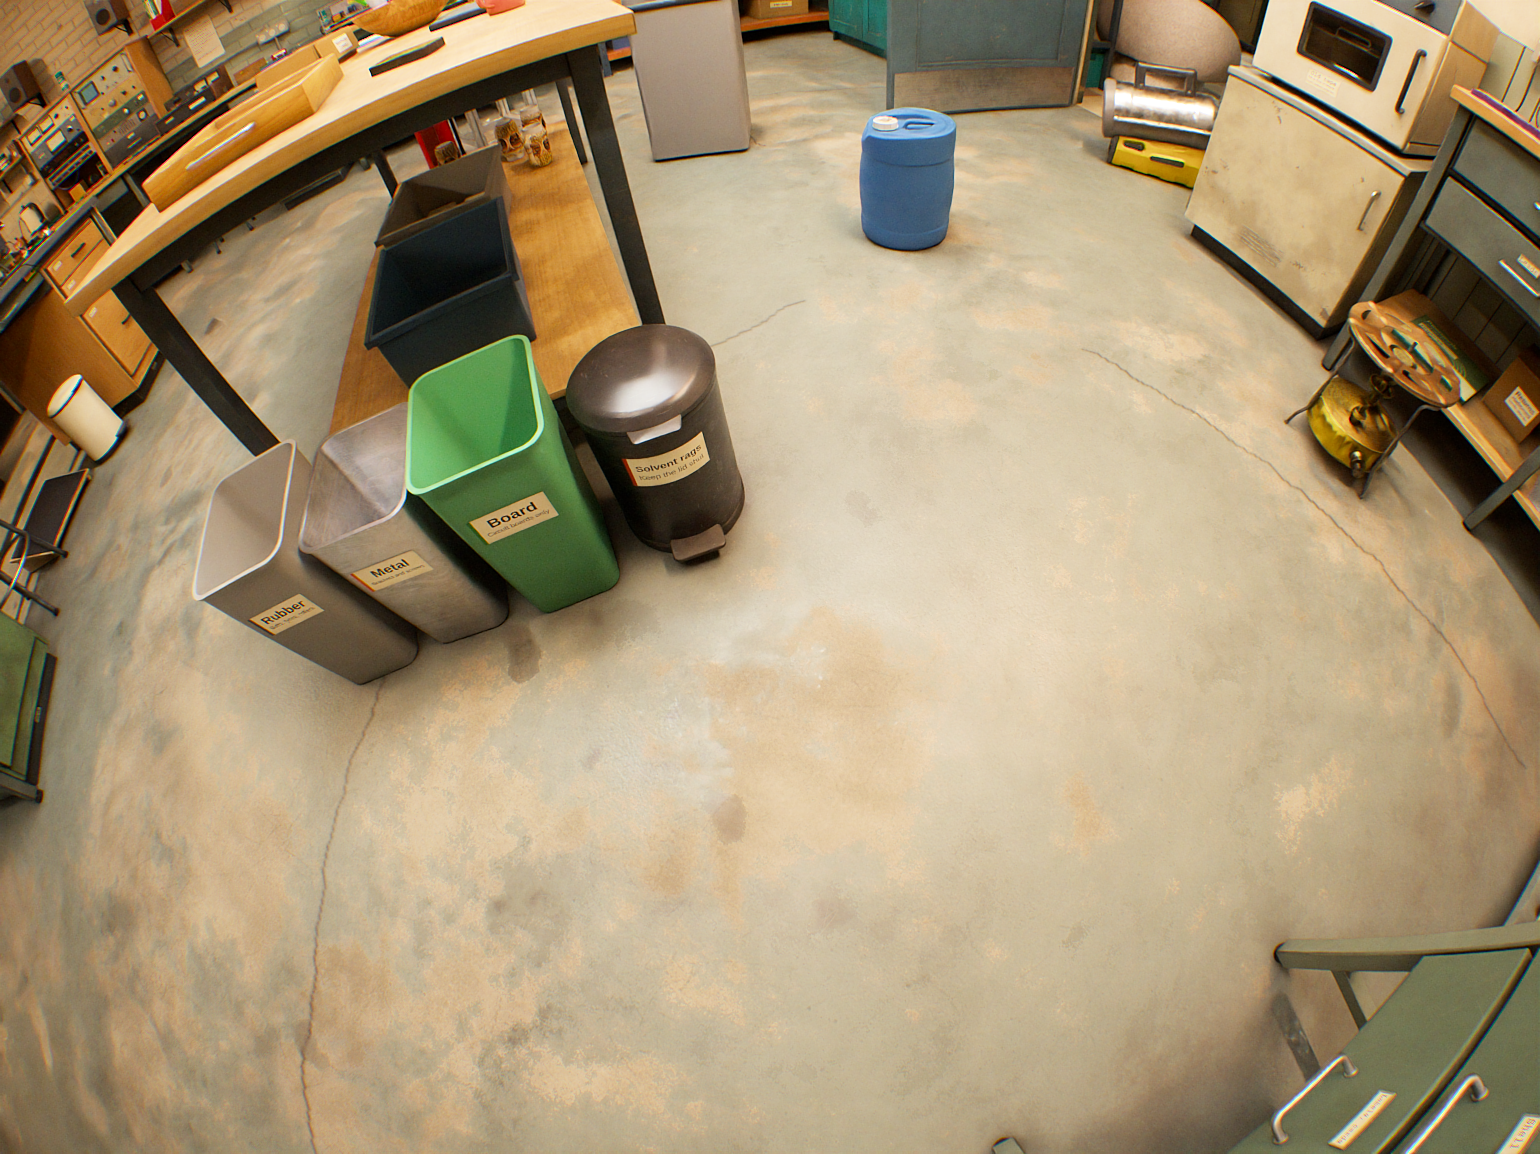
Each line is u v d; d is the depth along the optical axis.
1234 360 1.290
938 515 1.082
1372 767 0.724
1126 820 0.757
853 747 0.861
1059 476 1.115
